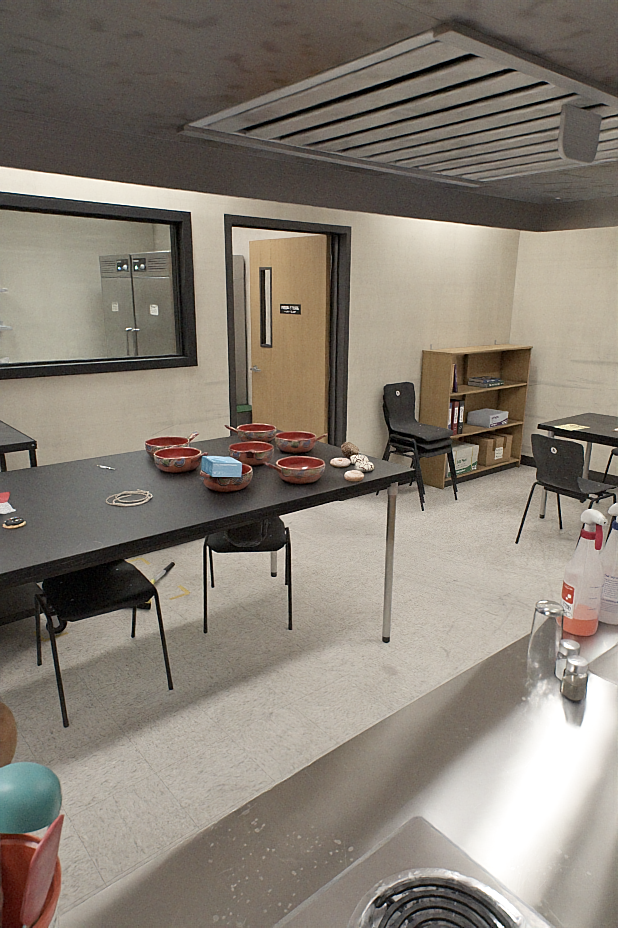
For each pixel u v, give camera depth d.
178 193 3.799
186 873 0.873
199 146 0.513
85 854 1.968
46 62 0.332
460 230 5.499
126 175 0.481
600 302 5.575
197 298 4.021
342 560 4.087
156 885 0.856
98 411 3.761
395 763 1.074
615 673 1.335
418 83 0.355
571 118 0.399
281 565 4.003
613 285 5.468
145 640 3.138
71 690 2.749
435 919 0.791
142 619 3.335
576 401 5.887
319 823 0.953
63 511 2.302
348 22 0.276
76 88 0.373
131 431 3.921
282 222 4.298
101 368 3.706
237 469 2.450
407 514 4.947
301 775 1.045
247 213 4.125
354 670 2.907
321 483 2.670
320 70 0.334
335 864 0.888
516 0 0.255
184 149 0.506
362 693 2.744
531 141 0.489
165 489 2.566
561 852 0.914
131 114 0.425
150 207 3.708
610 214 0.769
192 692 2.739
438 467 5.574
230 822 0.954
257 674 2.869
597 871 0.886
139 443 3.973
